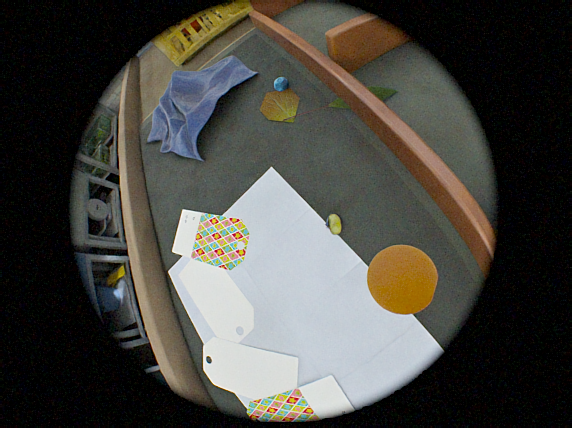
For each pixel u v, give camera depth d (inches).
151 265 7.88
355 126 6.60
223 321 6.56
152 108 12.54
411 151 4.84
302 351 5.48
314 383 5.04
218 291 6.91
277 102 8.00
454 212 4.45
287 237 6.49
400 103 6.20
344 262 5.70
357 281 5.45
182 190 8.84
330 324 5.42
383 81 6.61
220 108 9.27
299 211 6.56
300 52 7.27
